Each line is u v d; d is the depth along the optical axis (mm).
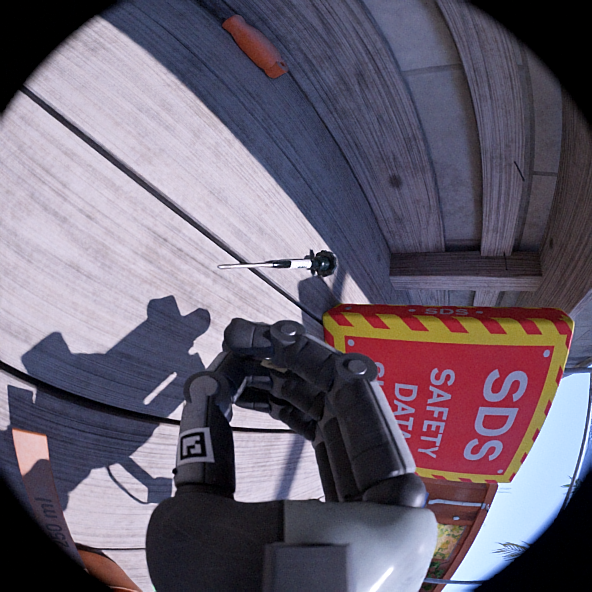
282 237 249
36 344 79
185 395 94
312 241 295
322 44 197
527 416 172
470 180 336
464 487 3626
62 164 83
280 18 165
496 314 204
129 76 100
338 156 359
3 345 61
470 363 214
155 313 145
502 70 120
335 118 310
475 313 220
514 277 393
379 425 67
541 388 160
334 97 275
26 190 67
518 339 176
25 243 73
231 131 187
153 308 144
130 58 93
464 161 308
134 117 115
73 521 63
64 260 95
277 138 238
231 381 109
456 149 296
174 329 156
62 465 76
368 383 83
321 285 312
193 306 169
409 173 364
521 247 409
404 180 382
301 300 277
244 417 207
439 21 115
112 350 120
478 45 108
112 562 64
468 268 467
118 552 79
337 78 244
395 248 576
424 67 194
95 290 112
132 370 130
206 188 173
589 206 127
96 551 64
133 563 83
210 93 162
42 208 79
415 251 559
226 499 52
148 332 141
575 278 197
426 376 248
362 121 302
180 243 159
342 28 167
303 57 222
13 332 67
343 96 270
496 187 290
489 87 154
